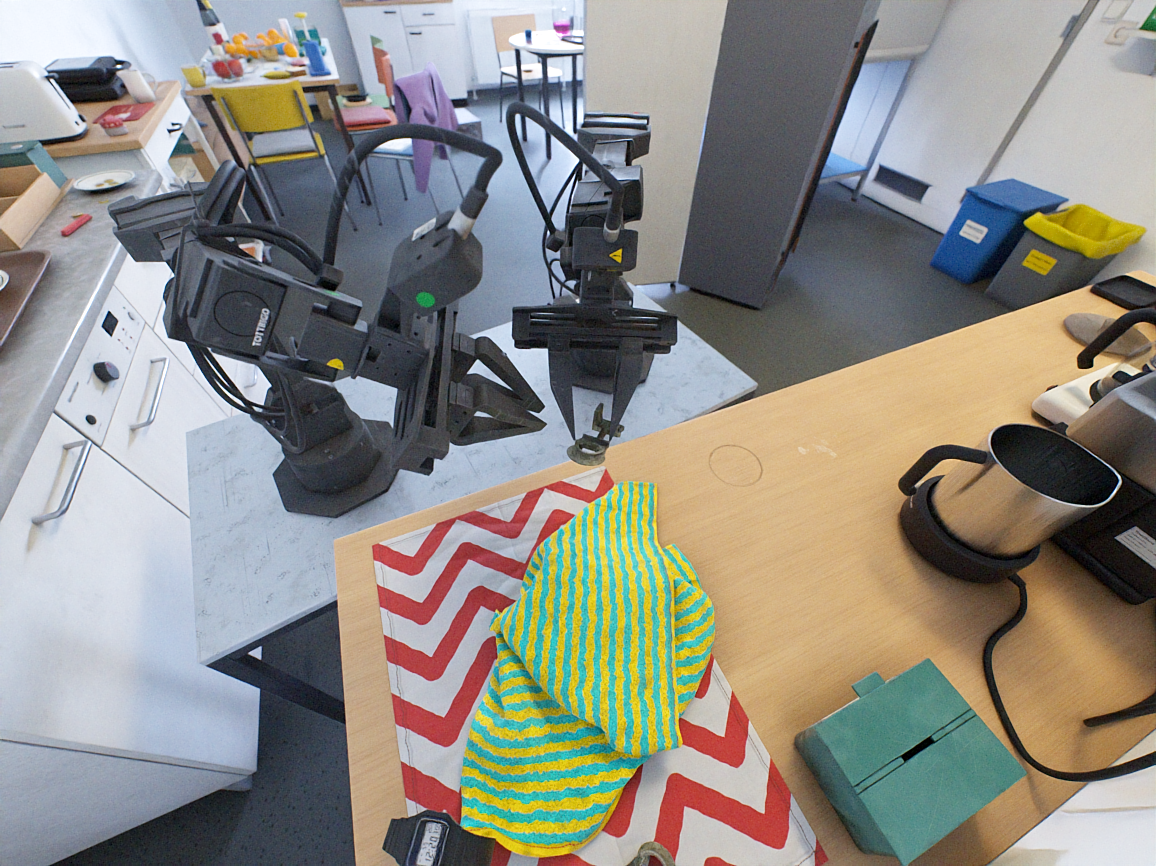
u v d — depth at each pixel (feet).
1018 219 7.530
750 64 5.720
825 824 1.197
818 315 7.827
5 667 1.955
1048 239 7.156
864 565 1.678
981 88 8.513
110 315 3.317
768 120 6.004
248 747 3.335
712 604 1.489
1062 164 7.844
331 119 15.047
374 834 1.177
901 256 9.225
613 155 1.810
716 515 1.813
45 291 3.118
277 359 0.950
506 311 7.834
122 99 5.995
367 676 1.420
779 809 1.214
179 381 3.952
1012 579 1.581
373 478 2.496
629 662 1.332
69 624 2.295
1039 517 1.356
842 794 1.148
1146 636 1.518
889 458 2.012
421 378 0.947
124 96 6.093
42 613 2.181
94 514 2.651
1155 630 1.531
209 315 0.811
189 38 13.388
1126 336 2.620
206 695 3.081
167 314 0.990
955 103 8.946
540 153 13.067
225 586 2.119
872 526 1.786
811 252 9.306
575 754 1.254
